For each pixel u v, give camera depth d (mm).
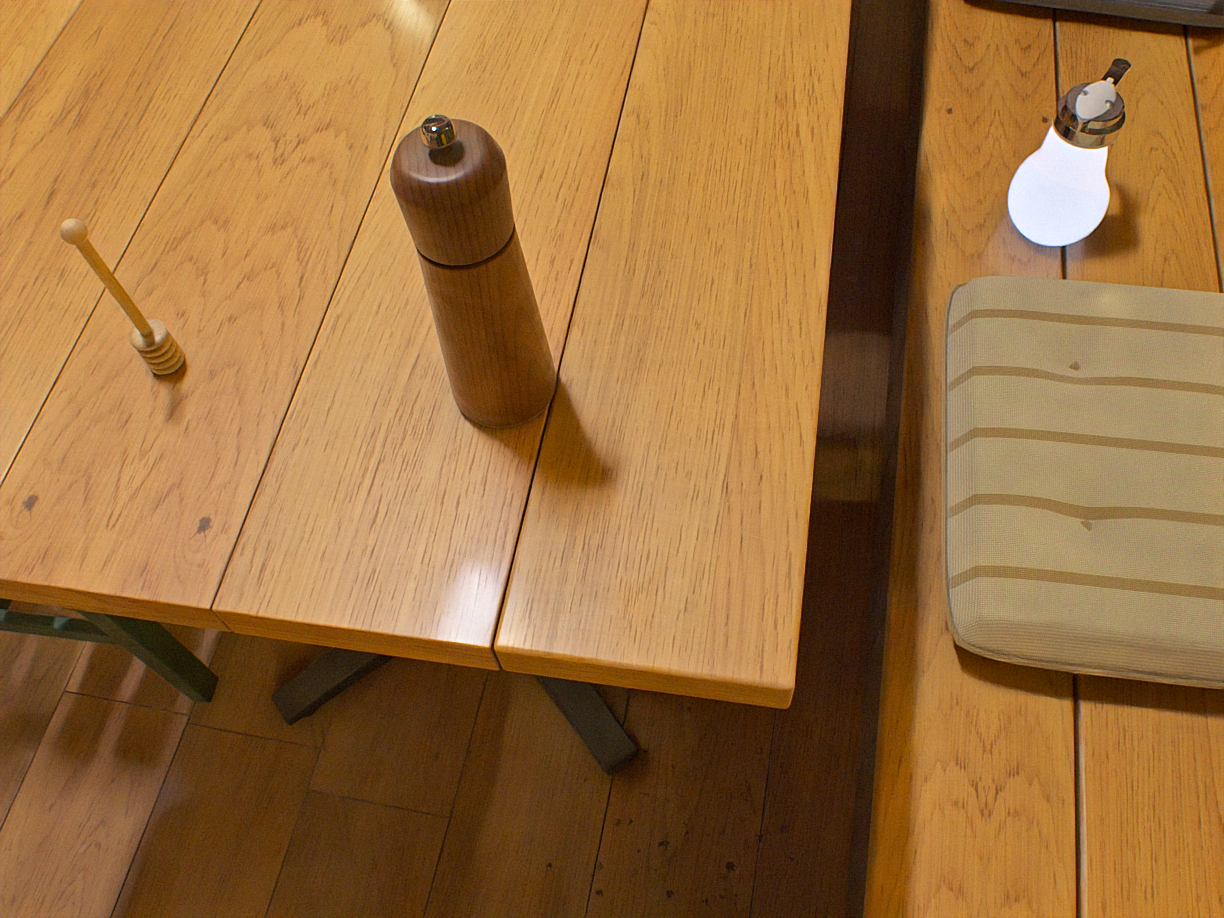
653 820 1166
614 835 1160
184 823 1191
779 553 505
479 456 542
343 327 591
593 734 1184
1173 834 724
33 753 1242
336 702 1259
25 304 614
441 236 432
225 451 552
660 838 1156
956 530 804
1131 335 860
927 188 1051
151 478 546
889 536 1103
